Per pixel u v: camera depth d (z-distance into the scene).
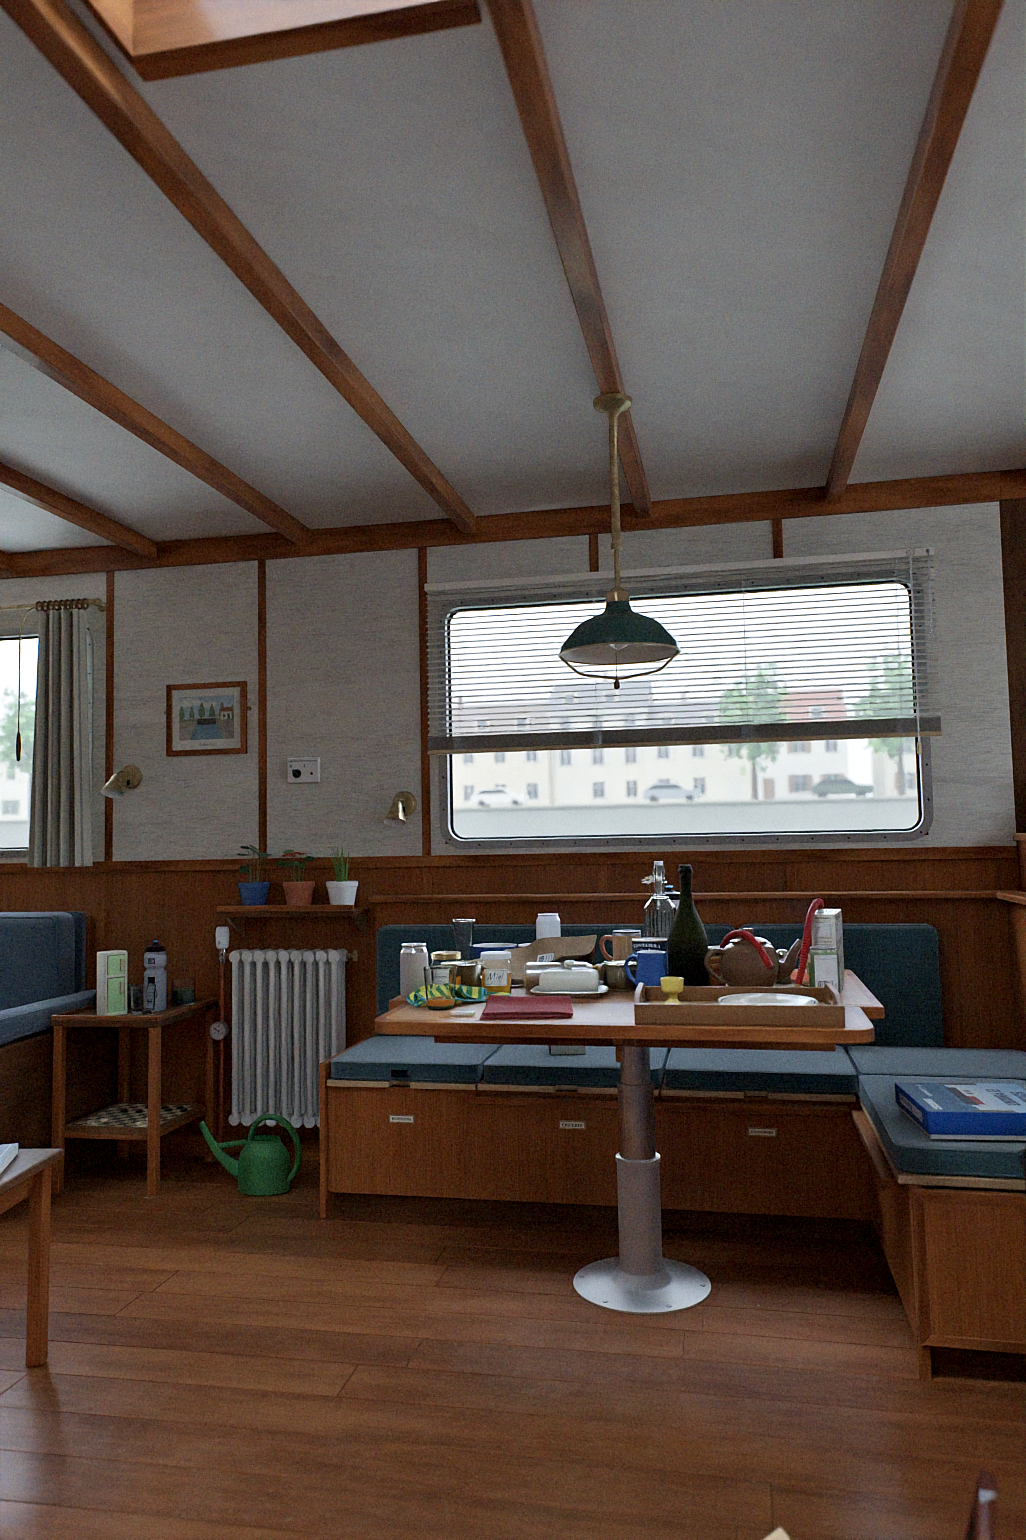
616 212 1.986
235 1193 3.429
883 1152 2.481
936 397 2.857
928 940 3.307
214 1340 2.420
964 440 3.174
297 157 1.813
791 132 1.776
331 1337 2.419
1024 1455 1.929
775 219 2.020
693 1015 2.091
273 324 2.383
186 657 4.012
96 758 4.061
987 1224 2.166
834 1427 2.022
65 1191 3.495
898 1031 3.301
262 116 1.712
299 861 3.856
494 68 1.616
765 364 2.632
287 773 3.859
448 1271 2.771
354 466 3.278
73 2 1.483
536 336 2.460
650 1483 1.857
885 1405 2.096
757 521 3.610
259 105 1.687
